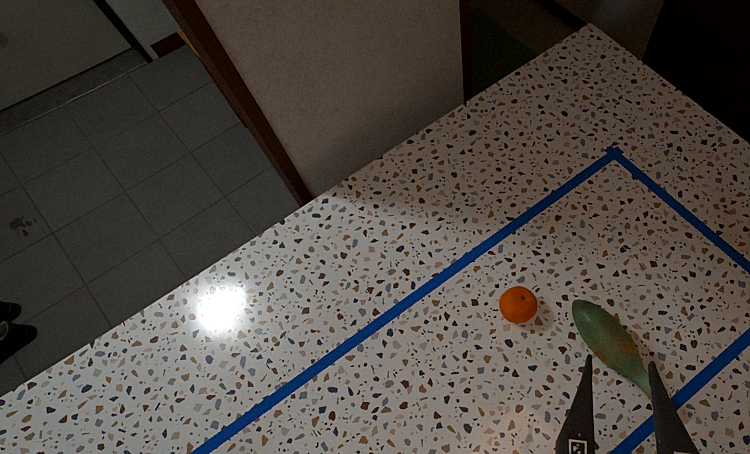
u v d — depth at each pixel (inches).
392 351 33.19
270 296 34.98
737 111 68.18
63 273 69.53
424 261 35.75
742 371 32.10
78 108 81.23
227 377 32.77
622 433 30.78
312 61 31.59
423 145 39.83
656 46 73.87
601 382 32.04
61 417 32.05
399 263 35.74
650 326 33.43
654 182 37.91
